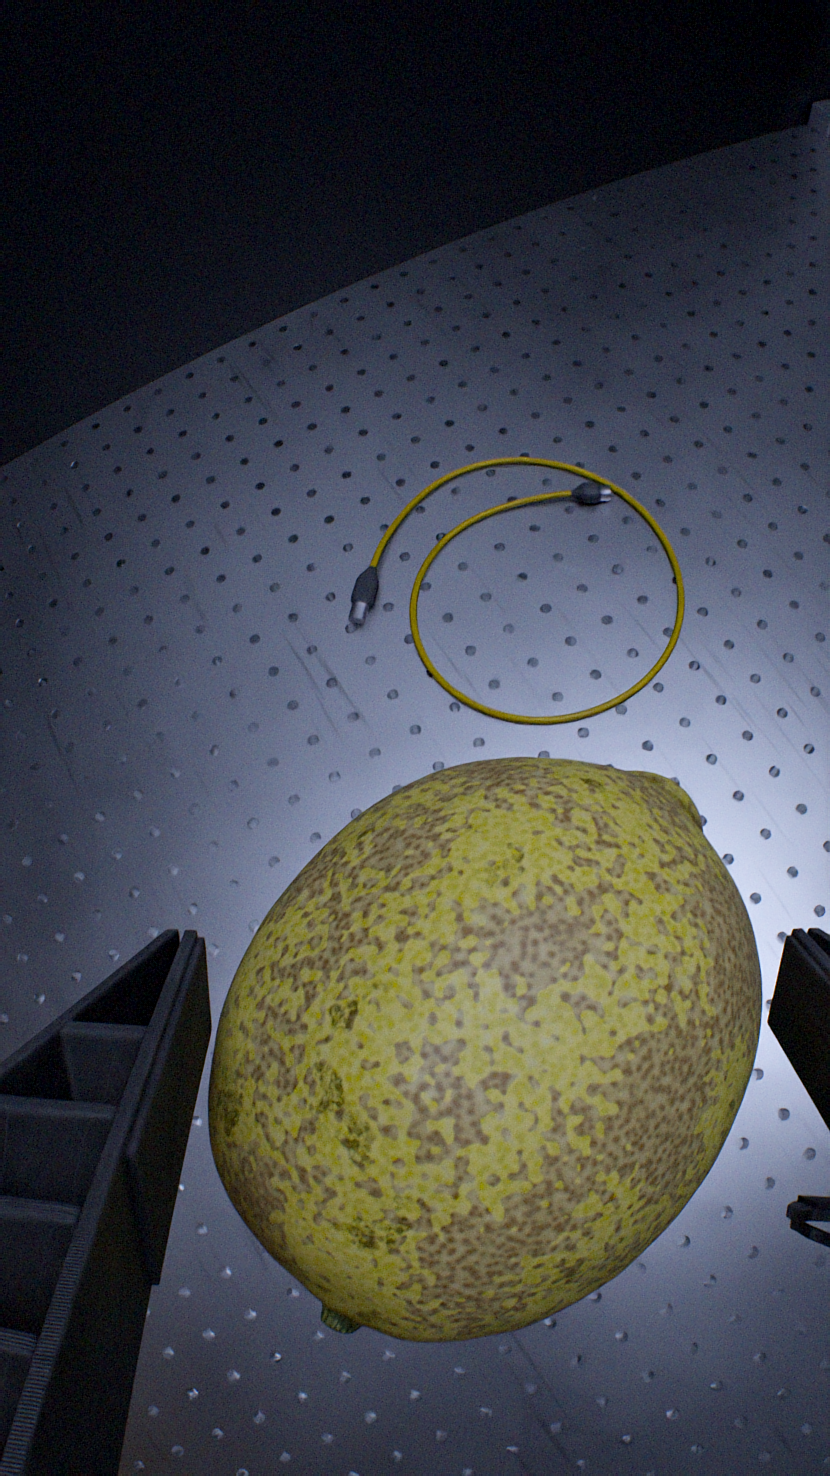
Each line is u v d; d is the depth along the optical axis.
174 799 0.521
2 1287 0.072
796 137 0.721
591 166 0.671
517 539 0.568
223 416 0.623
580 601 0.549
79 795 0.526
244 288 0.615
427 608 0.554
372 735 0.527
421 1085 0.105
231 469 0.604
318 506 0.587
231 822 0.514
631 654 0.543
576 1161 0.104
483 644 0.543
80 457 0.621
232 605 0.565
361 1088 0.106
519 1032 0.107
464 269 0.663
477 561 0.564
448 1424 0.390
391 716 0.531
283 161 0.540
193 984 0.114
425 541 0.572
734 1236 0.416
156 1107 0.090
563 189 0.680
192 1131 0.453
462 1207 0.103
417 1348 0.406
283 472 0.600
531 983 0.109
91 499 0.605
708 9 0.570
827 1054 0.114
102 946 0.492
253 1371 0.405
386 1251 0.105
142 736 0.537
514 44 0.537
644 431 0.595
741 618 0.539
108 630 0.565
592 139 0.646
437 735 0.524
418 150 0.584
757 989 0.129
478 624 0.548
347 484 0.592
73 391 0.608
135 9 0.399
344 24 0.470
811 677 0.522
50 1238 0.070
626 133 0.655
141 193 0.507
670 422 0.595
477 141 0.600
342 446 0.604
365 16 0.471
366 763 0.521
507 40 0.532
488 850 0.119
